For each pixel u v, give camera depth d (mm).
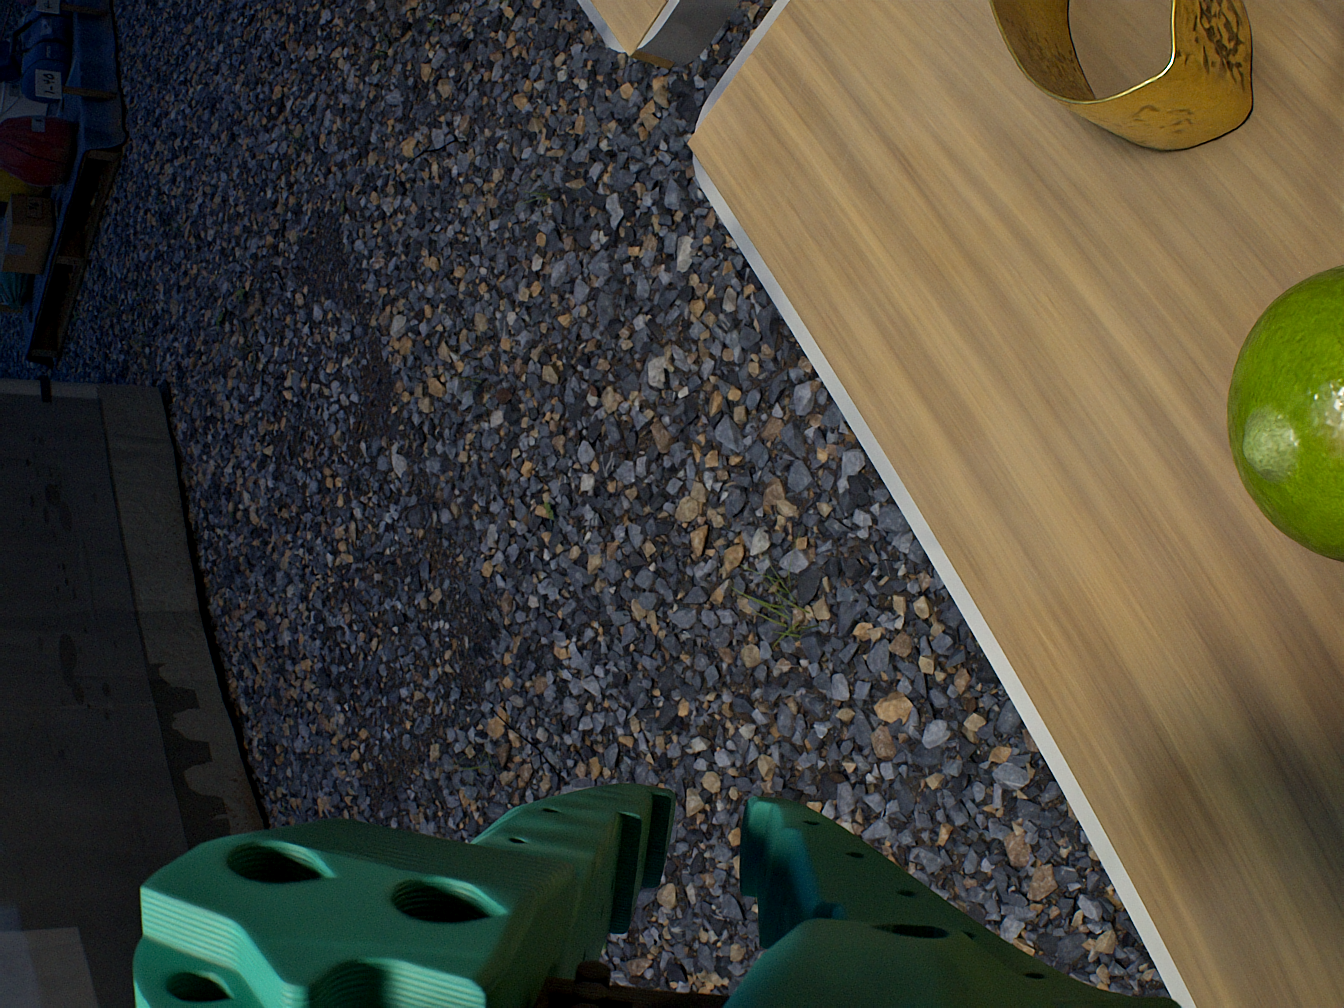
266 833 67
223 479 2773
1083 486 269
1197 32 215
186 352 3013
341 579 2238
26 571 2532
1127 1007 69
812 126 339
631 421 1589
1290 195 228
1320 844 217
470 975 54
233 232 2785
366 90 2251
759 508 1395
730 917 1394
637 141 1591
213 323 2873
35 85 4036
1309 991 213
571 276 1695
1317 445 171
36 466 2736
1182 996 239
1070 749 268
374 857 66
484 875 67
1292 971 217
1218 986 231
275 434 2525
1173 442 251
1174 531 250
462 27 1968
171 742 2484
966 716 1163
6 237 3886
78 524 2708
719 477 1444
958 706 1165
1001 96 288
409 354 2066
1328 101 219
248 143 2736
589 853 106
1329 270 184
